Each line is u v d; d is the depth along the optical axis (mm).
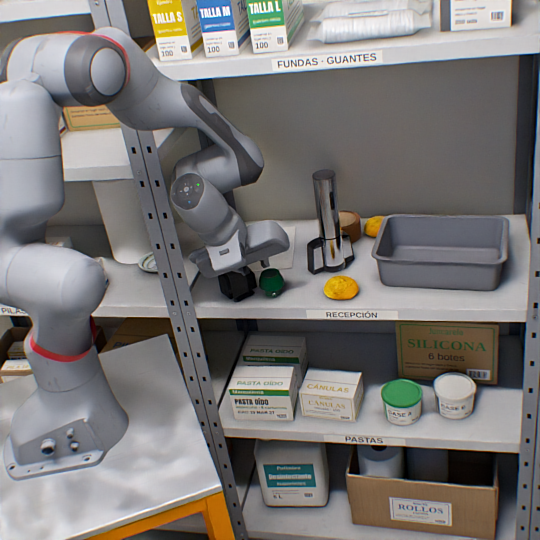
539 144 1296
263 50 1345
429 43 1248
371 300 1592
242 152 1367
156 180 1507
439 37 1269
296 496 2073
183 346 1739
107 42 1069
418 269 1572
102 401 1249
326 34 1310
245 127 1875
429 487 1874
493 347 1798
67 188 2096
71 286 1059
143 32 1797
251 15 1314
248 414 1865
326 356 2051
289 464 2008
